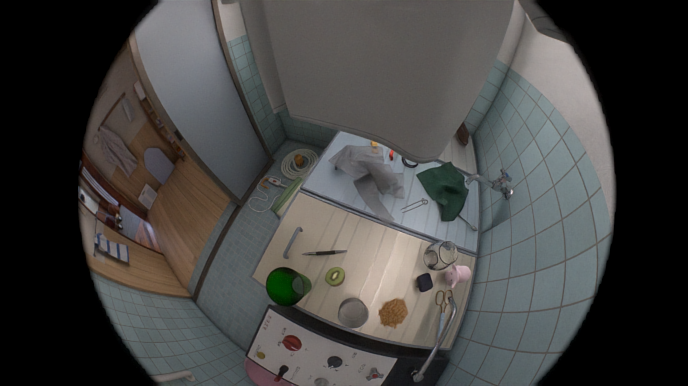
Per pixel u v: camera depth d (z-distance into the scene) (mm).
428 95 190
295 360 282
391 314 364
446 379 196
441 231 505
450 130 237
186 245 1015
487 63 118
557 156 158
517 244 278
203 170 779
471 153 699
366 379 252
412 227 514
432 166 644
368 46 174
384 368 271
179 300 613
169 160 1390
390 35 146
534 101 229
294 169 1423
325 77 241
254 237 1113
